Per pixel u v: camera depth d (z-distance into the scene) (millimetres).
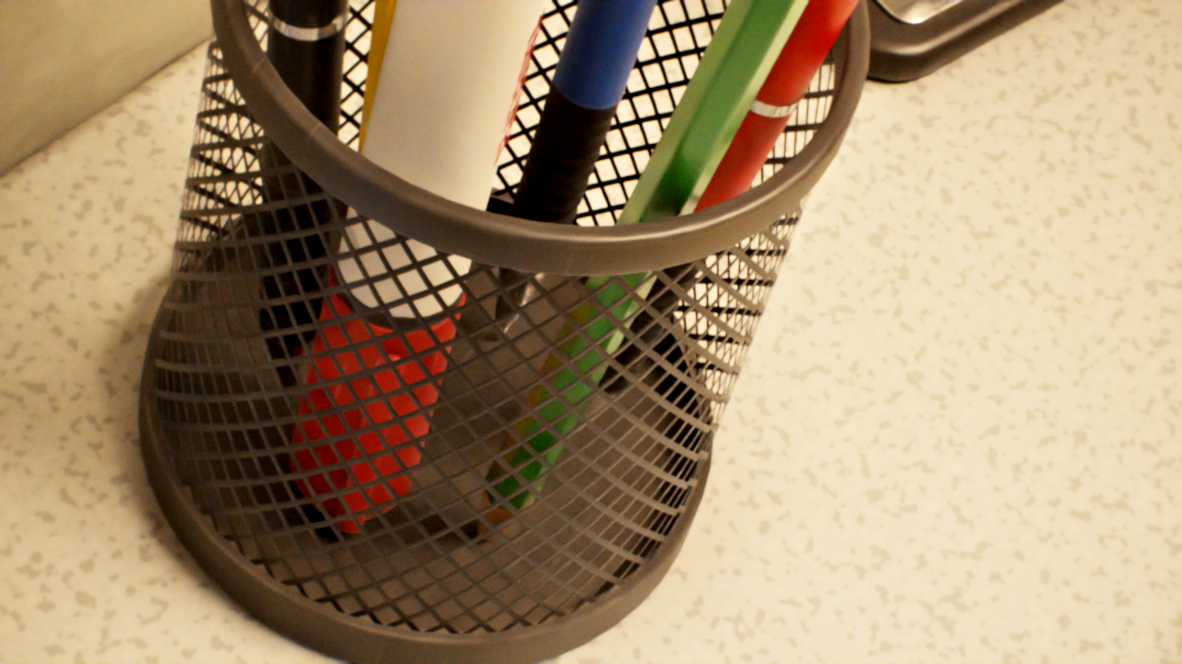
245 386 448
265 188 420
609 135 545
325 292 423
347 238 414
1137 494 523
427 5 404
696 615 494
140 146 525
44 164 519
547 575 465
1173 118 572
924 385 527
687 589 496
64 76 523
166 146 526
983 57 572
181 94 532
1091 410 531
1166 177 564
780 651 493
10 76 510
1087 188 559
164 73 535
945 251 544
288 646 477
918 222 547
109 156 522
